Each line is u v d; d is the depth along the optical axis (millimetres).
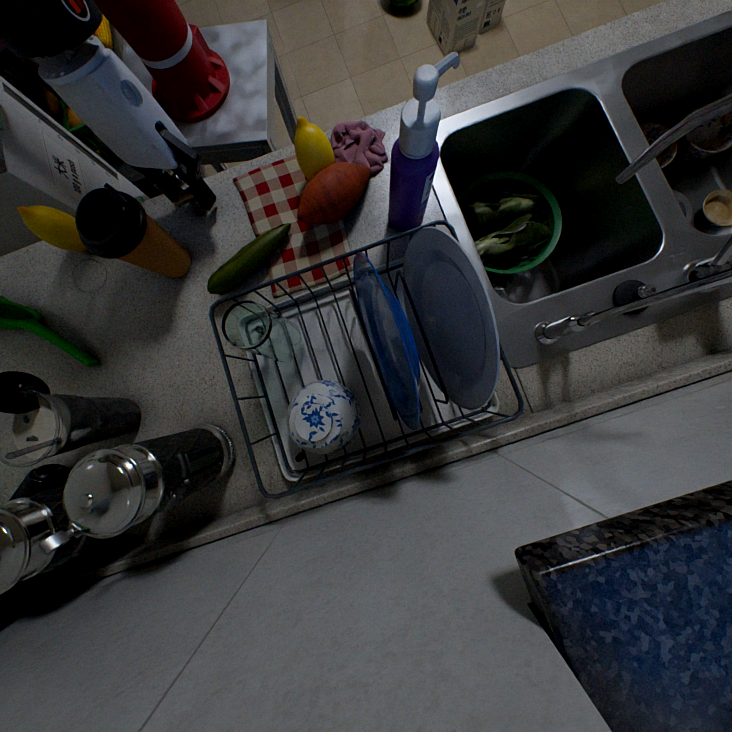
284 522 323
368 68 1348
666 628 103
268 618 173
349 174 361
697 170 575
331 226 409
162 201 435
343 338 392
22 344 431
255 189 423
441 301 269
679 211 376
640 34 404
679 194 541
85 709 151
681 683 101
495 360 188
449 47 1278
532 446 296
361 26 1371
